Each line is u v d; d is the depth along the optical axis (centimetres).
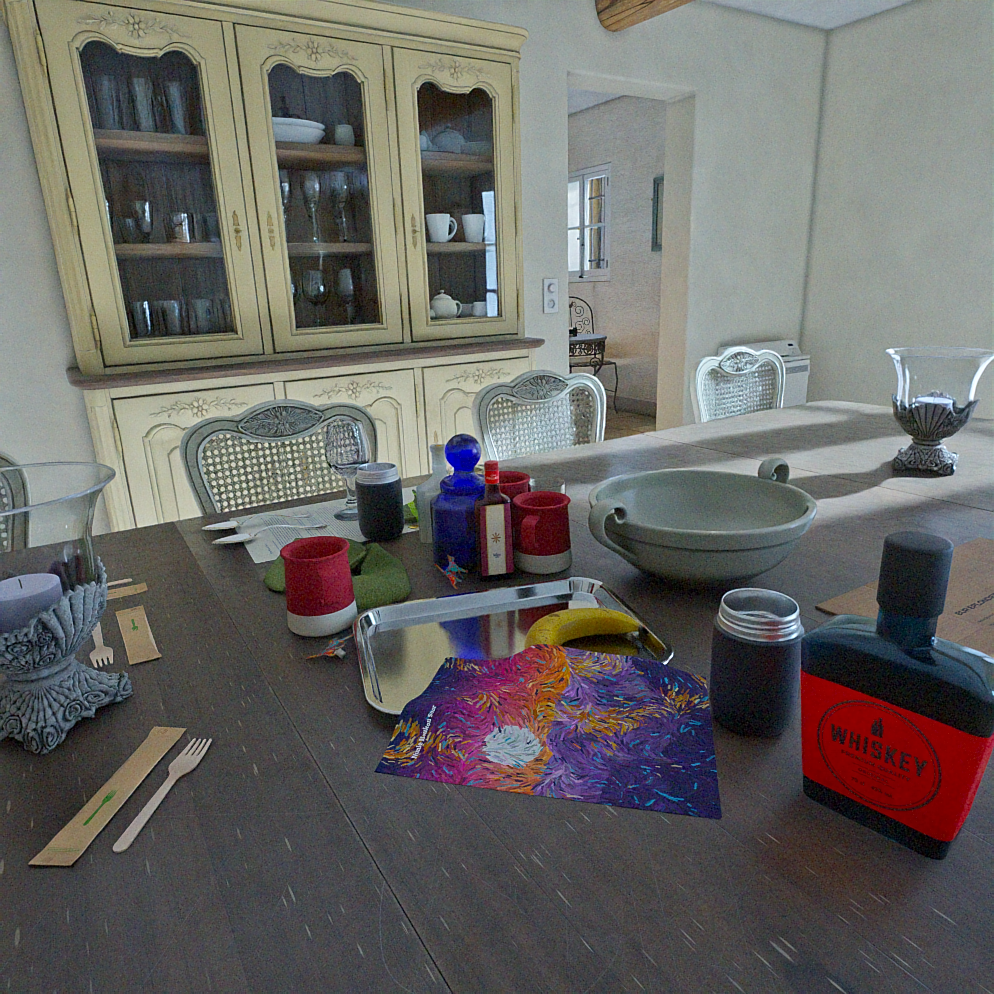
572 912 48.1
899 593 49.2
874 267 385.4
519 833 55.2
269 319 226.0
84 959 46.0
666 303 388.3
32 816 59.0
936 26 339.4
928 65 345.3
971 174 338.2
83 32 184.0
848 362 407.9
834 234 401.2
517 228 264.1
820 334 419.6
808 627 85.5
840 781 55.0
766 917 47.2
